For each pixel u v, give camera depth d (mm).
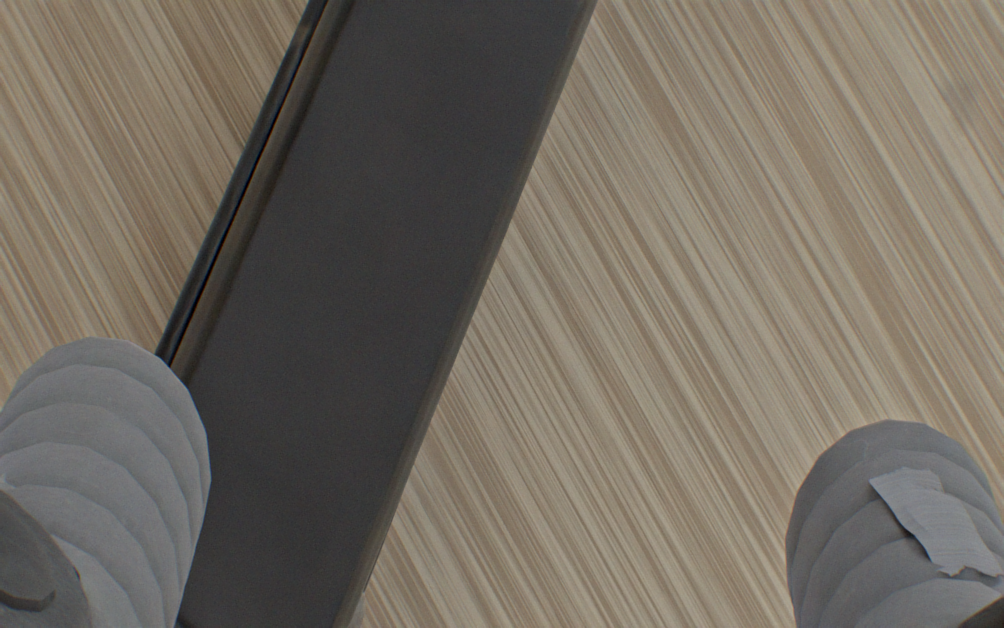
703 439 381
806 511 200
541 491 370
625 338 383
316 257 315
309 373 311
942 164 413
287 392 310
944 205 410
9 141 361
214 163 370
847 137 409
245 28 379
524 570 365
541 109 329
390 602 356
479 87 326
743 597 375
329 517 308
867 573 185
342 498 309
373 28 324
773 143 404
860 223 404
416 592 358
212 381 308
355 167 319
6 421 193
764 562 378
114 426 189
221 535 304
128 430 190
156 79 372
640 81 399
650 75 400
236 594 303
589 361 380
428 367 316
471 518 365
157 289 361
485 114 325
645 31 403
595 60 398
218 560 304
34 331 353
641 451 377
